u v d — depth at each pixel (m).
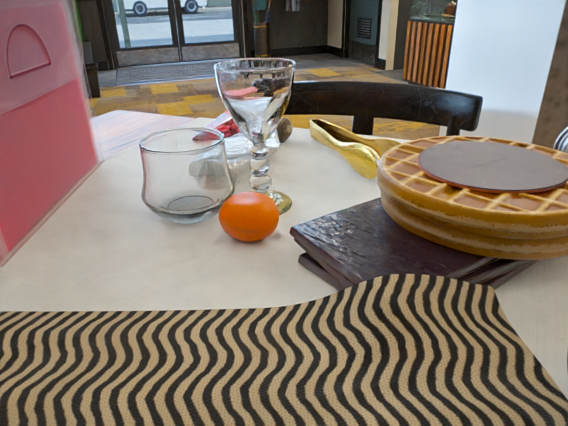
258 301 0.322
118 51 6.053
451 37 3.599
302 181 0.516
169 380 0.258
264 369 0.263
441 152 0.394
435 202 0.316
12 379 0.262
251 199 0.389
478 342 0.273
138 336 0.292
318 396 0.245
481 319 0.287
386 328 0.272
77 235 0.418
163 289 0.339
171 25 6.112
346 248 0.333
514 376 0.253
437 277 0.295
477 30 1.162
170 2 5.985
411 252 0.326
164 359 0.273
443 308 0.283
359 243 0.340
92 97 4.454
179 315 0.309
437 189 0.331
